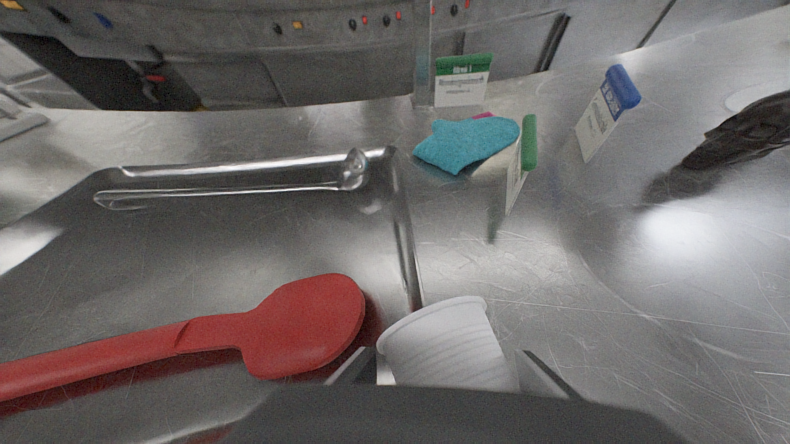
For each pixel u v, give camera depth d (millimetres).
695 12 1529
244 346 198
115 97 1627
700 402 177
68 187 377
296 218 309
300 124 486
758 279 226
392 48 1385
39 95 1782
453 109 481
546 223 277
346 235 284
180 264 275
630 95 279
